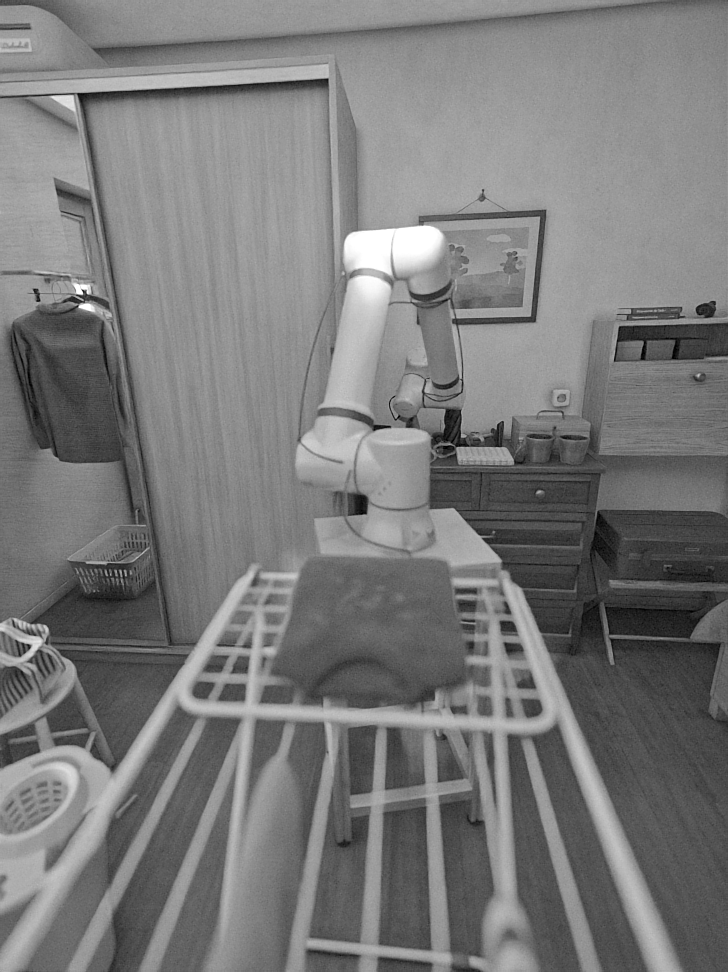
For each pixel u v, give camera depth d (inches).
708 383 78.06
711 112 76.08
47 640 58.33
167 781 66.17
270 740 71.84
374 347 54.96
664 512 89.05
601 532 88.10
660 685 80.64
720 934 49.66
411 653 28.70
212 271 67.79
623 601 101.13
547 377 89.68
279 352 70.22
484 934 49.67
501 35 75.62
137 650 86.56
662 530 82.11
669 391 78.94
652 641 90.97
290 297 67.82
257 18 73.48
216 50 79.65
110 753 68.10
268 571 81.18
